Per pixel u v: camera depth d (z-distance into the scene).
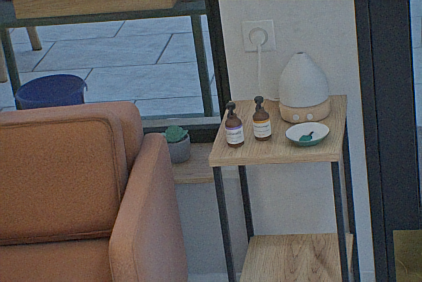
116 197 2.750
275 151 2.673
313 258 2.993
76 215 2.748
